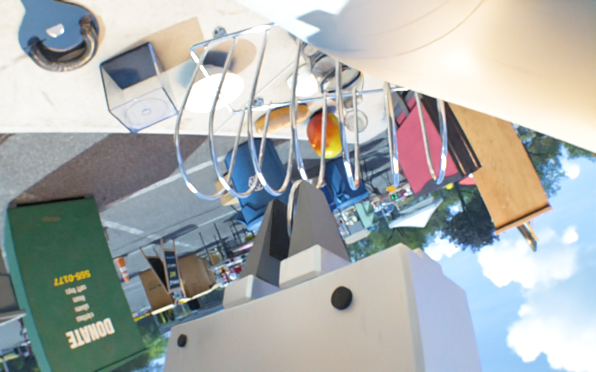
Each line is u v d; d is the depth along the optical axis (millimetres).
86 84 380
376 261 76
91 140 1681
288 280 108
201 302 13976
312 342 77
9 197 1710
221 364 99
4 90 302
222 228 6764
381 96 958
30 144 1397
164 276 5178
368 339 66
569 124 83
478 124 1299
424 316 64
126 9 305
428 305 68
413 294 65
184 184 3156
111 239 3792
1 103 316
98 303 2007
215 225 6074
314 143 847
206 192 3763
